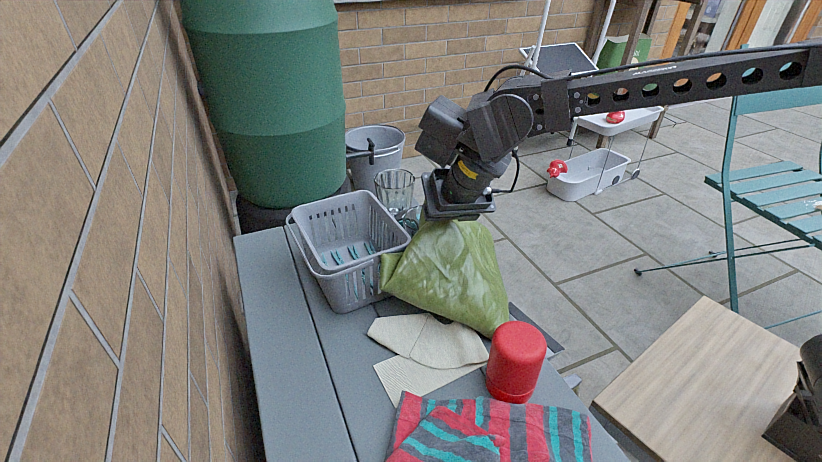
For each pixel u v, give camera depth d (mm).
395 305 744
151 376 337
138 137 494
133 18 656
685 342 743
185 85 1209
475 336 676
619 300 1478
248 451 707
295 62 1062
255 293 764
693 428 617
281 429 561
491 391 599
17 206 209
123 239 353
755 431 614
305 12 1025
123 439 260
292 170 1227
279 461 528
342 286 679
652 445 596
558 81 429
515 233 1788
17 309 189
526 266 1619
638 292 1511
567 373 1236
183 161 800
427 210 620
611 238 1767
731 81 390
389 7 1855
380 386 615
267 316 720
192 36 1045
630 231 1808
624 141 2550
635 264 1635
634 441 613
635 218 1888
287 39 1022
